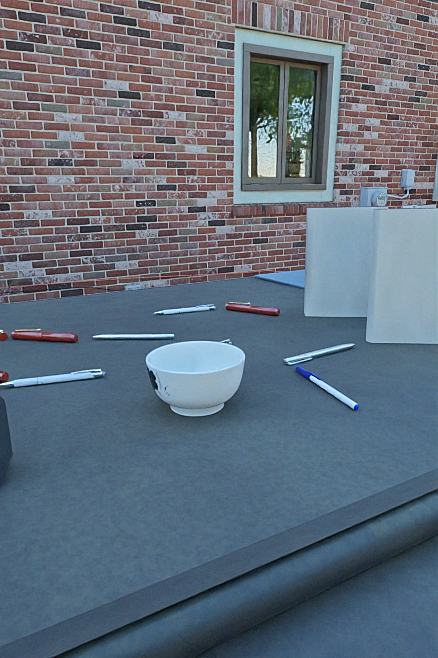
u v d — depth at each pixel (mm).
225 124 4519
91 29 3780
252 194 4902
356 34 4945
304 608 282
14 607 286
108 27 3832
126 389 607
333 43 4898
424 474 409
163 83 4154
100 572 311
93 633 230
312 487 397
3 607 286
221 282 1396
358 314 944
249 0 4321
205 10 4160
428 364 675
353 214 895
